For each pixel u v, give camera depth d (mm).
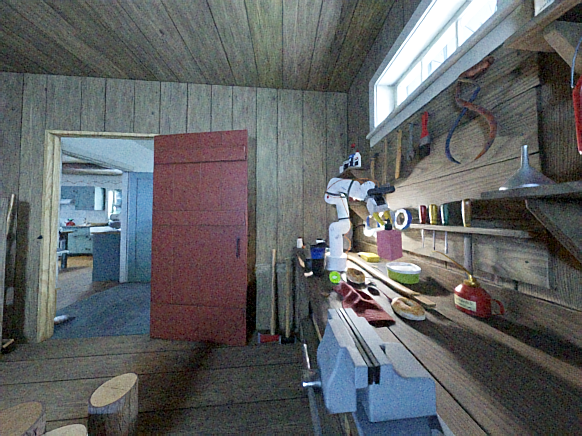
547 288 470
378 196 847
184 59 1563
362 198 1003
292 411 1065
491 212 596
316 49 1472
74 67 1645
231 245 1620
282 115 1917
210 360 1443
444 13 881
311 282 838
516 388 321
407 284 811
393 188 817
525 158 395
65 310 2219
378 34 1342
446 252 721
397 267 887
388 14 1213
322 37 1373
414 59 1139
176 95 1824
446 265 786
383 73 1258
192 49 1470
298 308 1871
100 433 723
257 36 1365
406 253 1036
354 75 1745
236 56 1535
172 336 1668
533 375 347
